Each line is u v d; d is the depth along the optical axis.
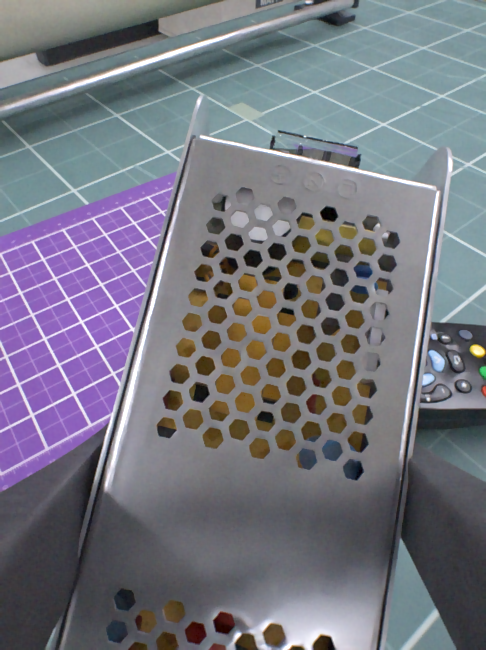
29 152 0.476
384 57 0.615
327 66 0.599
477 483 0.098
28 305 0.335
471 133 0.485
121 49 3.018
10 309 0.333
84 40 2.910
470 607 0.082
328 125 0.500
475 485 0.098
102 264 0.362
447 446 0.263
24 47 0.459
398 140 0.478
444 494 0.095
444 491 0.096
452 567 0.089
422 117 0.508
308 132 0.492
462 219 0.394
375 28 0.684
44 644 0.089
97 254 0.369
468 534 0.083
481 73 0.579
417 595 0.216
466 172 0.439
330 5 0.647
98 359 0.303
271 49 0.639
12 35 0.437
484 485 0.097
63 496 0.100
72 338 0.315
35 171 0.453
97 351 0.308
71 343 0.312
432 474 0.103
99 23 0.485
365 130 0.492
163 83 0.575
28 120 0.520
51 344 0.312
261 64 0.607
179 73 0.593
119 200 0.415
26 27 0.440
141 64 0.527
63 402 0.283
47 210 0.412
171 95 0.553
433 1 0.759
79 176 0.446
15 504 0.092
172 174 0.440
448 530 0.090
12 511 0.090
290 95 0.548
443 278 0.349
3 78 2.765
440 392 0.252
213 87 0.565
